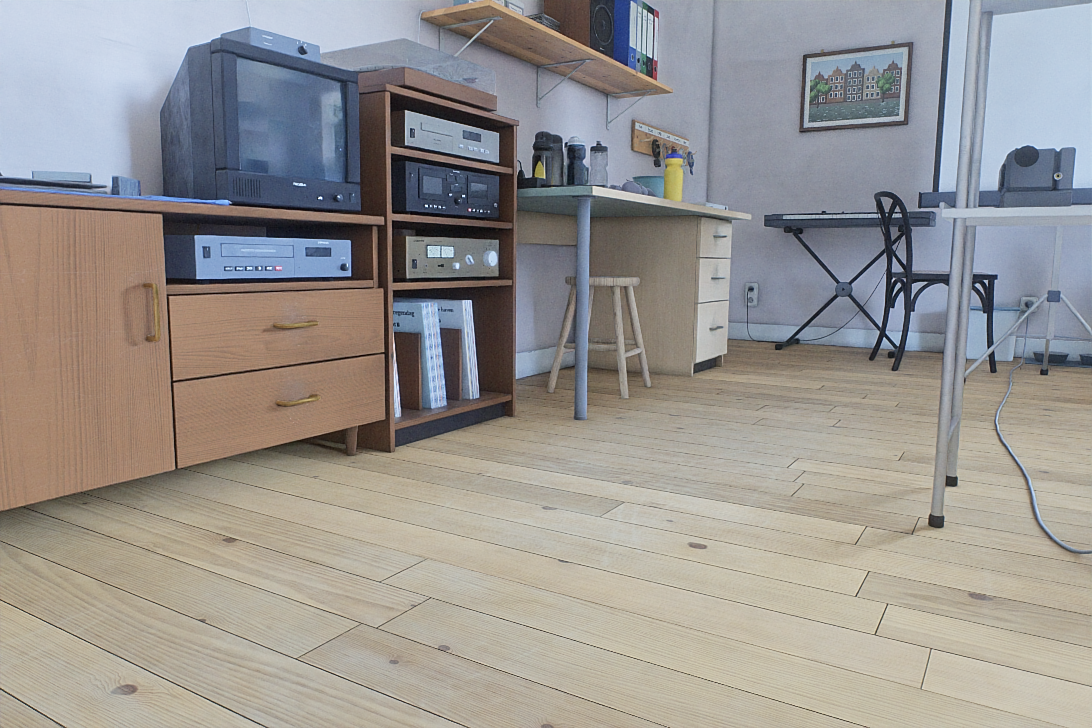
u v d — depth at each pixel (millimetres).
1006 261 4387
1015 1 1634
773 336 5094
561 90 3563
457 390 2451
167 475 1854
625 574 1304
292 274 1801
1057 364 4081
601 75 3537
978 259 4457
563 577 1289
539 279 3528
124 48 1863
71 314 1365
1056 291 3333
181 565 1318
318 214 1815
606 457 2074
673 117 4664
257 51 1663
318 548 1403
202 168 1676
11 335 1286
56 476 1364
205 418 1608
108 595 1198
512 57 3217
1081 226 4189
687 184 4930
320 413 1873
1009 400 3010
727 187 5166
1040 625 1134
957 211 1458
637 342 3181
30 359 1314
